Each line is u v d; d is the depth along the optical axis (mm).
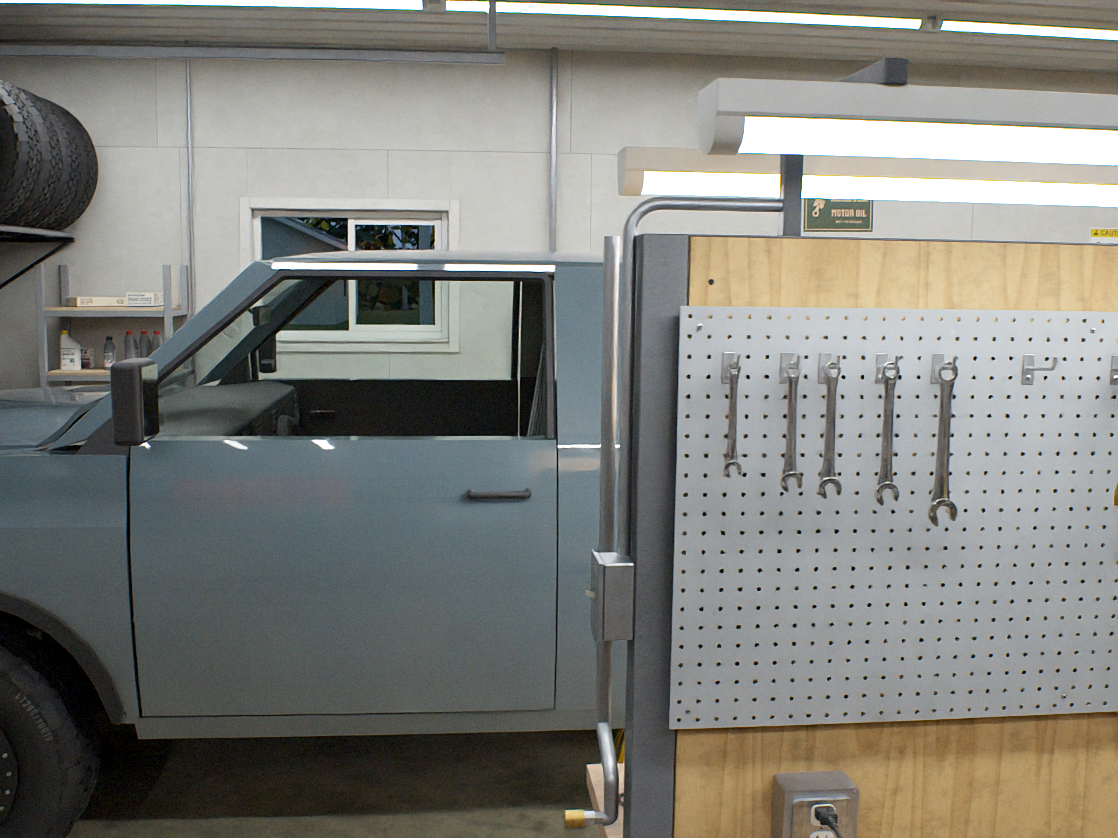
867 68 1121
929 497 1443
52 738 3091
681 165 1651
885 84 1084
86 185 6060
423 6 5233
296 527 3054
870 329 1405
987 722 1520
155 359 3088
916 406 1424
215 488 3034
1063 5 5263
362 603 3093
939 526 1449
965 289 1434
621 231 6688
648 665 1461
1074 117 1107
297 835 3607
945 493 1407
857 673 1466
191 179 6382
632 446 1447
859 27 5804
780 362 1399
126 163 6361
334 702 3153
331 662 3118
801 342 1398
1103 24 5541
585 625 3174
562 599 3154
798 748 1497
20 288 6396
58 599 3017
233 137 6400
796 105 1078
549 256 3340
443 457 3095
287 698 3137
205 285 6496
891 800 1521
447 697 3177
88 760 3205
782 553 1433
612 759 1524
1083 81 6837
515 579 3120
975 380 1427
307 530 3057
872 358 1410
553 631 3155
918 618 1464
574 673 3202
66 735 3114
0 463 2981
